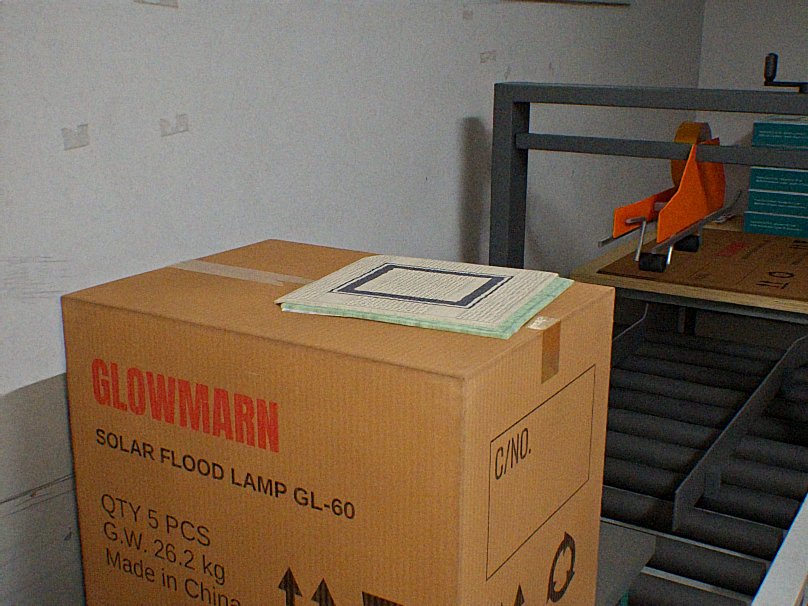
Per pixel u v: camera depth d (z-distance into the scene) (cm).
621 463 210.9
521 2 271.4
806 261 335.7
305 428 102.0
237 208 184.1
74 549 162.1
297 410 102.0
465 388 91.4
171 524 116.1
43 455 153.9
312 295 114.6
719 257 340.7
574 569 125.4
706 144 213.9
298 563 106.9
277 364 102.1
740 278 312.3
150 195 165.1
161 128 165.0
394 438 96.4
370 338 102.1
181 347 108.8
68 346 118.7
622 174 360.9
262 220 190.8
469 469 94.5
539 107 291.3
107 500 121.3
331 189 208.6
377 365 95.6
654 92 213.6
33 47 141.8
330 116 204.6
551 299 115.7
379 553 100.8
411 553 98.6
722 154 210.7
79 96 149.9
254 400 104.8
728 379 265.1
